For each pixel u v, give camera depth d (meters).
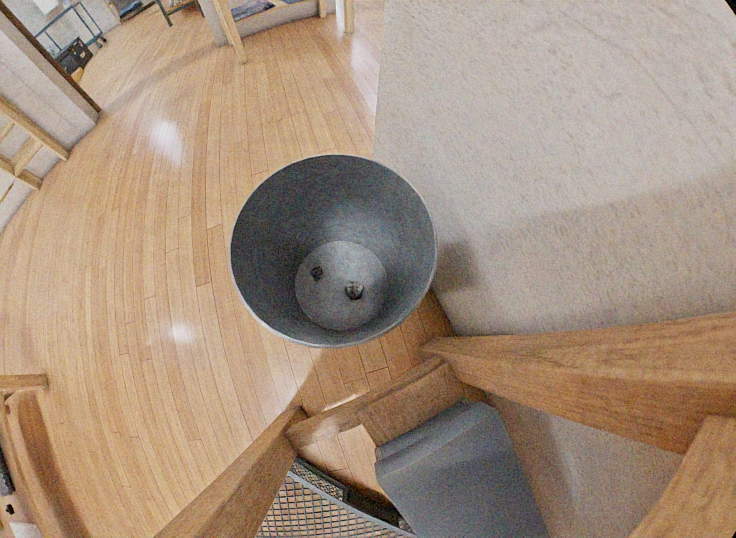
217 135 0.780
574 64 0.092
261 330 0.607
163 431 0.527
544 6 0.077
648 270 0.107
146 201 0.720
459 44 0.171
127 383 0.560
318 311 0.611
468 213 0.340
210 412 0.550
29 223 0.761
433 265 0.310
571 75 0.100
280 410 0.556
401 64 0.270
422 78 0.256
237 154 0.748
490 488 0.236
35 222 0.756
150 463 0.492
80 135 0.889
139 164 0.774
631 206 0.107
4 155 0.518
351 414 0.392
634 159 0.089
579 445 0.228
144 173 0.757
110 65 1.242
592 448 0.199
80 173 0.809
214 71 0.925
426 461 0.255
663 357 0.060
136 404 0.544
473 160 0.270
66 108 0.681
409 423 0.368
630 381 0.072
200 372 0.578
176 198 0.714
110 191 0.750
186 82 0.920
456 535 0.215
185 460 0.506
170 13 1.199
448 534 0.217
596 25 0.058
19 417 0.463
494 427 0.262
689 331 0.052
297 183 0.400
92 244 0.688
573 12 0.064
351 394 0.566
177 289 0.636
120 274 0.652
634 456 0.124
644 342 0.080
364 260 0.640
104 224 0.708
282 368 0.583
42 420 0.482
